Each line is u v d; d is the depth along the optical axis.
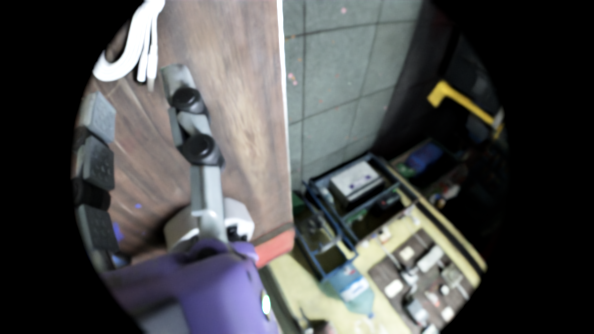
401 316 1.471
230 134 0.243
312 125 1.490
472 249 1.771
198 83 0.181
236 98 0.213
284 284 1.704
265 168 0.326
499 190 5.752
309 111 1.368
